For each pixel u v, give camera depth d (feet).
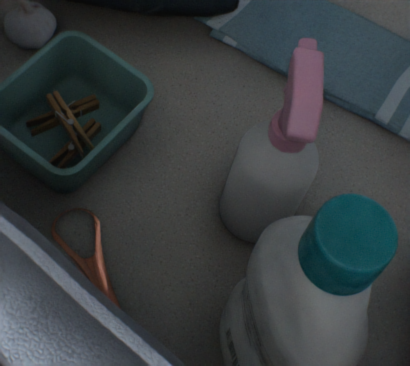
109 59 2.333
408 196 2.462
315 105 1.775
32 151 2.134
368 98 2.584
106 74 2.393
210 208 2.346
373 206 1.414
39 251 0.639
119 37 2.612
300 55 1.848
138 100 2.374
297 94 1.779
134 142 2.421
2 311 0.580
